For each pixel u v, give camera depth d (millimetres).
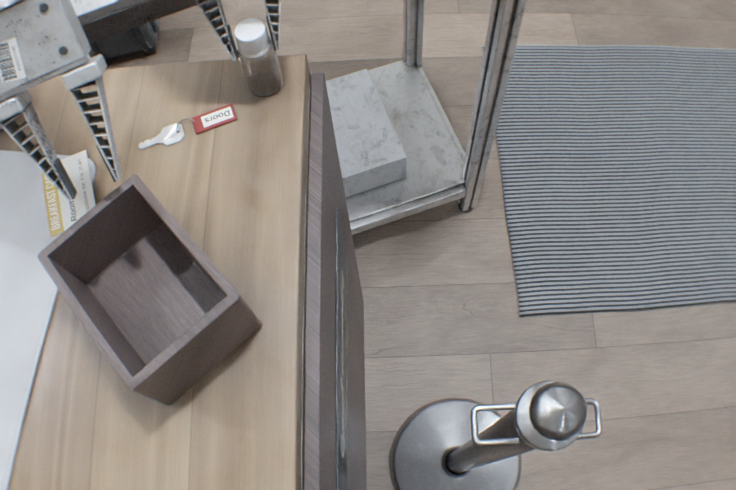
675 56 1820
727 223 1597
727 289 1521
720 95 1761
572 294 1542
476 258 1601
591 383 1460
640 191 1647
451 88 1808
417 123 1591
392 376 1494
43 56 399
